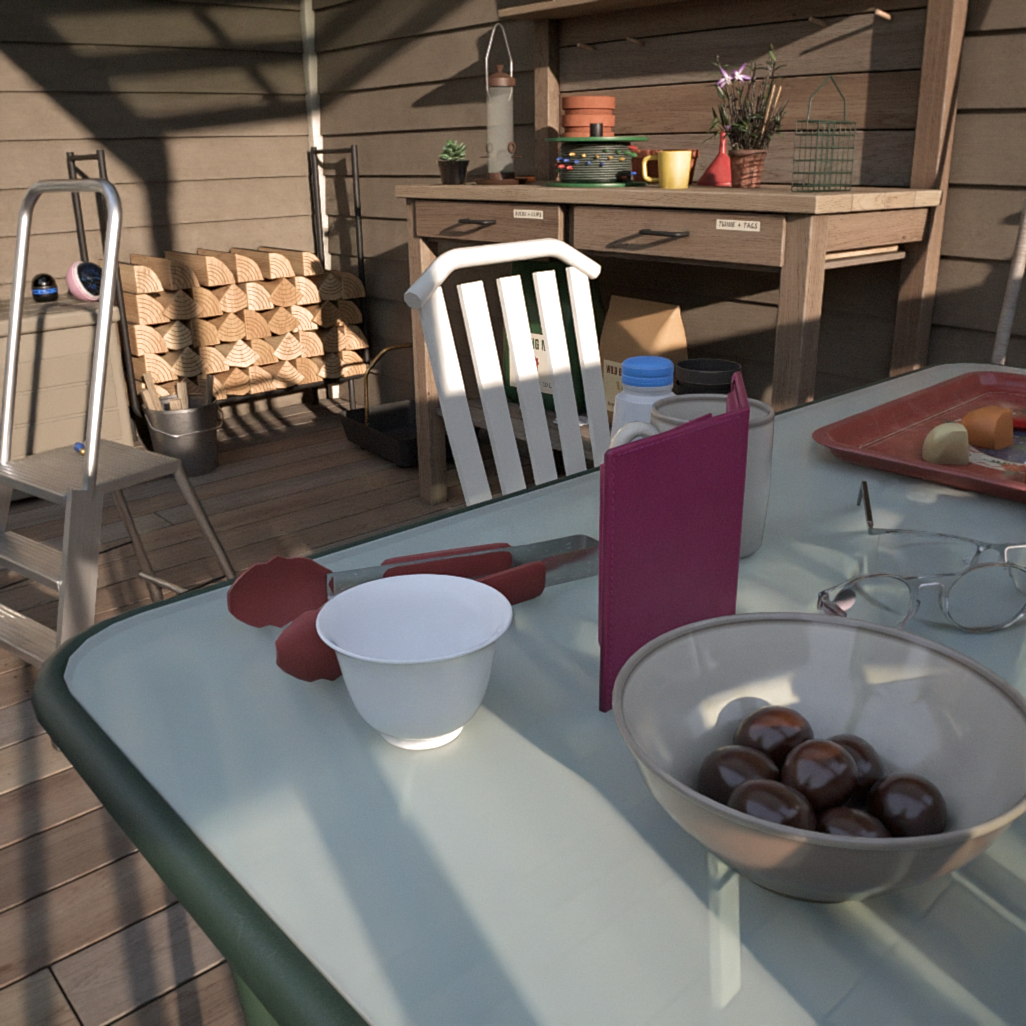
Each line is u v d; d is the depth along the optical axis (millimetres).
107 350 1659
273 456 3350
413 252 2624
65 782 1598
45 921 1298
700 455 468
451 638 473
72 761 449
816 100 2199
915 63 2011
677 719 398
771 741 384
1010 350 2048
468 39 3047
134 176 3379
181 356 3270
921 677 396
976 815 339
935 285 2113
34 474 1779
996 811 328
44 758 1663
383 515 2786
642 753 326
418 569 581
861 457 811
